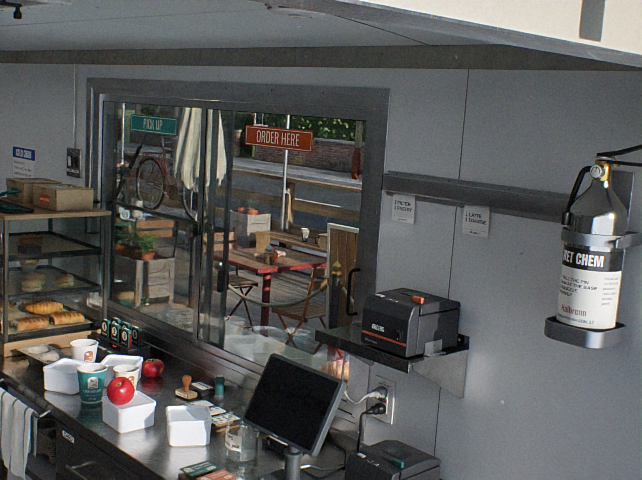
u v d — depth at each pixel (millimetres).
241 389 2595
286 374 2037
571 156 1734
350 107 2188
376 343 1899
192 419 2248
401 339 1840
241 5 1781
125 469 2173
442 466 2039
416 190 2016
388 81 2089
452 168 1960
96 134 3214
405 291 1969
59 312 3115
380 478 1885
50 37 2960
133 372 2529
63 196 2977
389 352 1887
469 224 1927
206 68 2645
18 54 3639
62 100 3371
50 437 2728
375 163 2133
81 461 2354
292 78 2350
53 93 3425
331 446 2292
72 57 3283
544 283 1799
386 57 2086
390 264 2123
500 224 1872
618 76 1648
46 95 3473
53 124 3443
